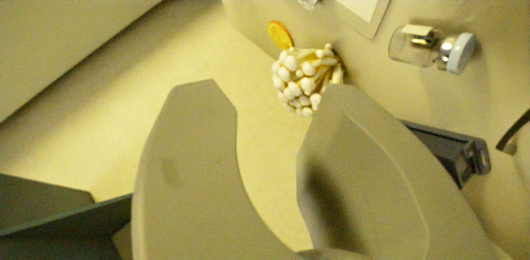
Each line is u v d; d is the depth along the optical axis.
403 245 0.061
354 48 0.266
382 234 0.070
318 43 0.315
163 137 0.064
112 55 0.557
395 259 0.061
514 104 0.167
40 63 0.471
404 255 0.058
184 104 0.077
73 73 0.556
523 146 0.182
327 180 0.103
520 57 0.144
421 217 0.056
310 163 0.118
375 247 0.073
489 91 0.175
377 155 0.074
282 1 0.311
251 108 0.443
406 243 0.060
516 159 0.195
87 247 0.329
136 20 0.594
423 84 0.223
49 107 0.525
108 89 0.517
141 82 0.509
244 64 0.485
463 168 0.223
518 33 0.136
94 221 0.330
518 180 0.208
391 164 0.069
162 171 0.055
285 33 0.355
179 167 0.056
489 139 0.204
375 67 0.260
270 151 0.406
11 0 0.383
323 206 0.110
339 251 0.061
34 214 0.294
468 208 0.060
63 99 0.528
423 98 0.235
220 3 0.568
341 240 0.096
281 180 0.384
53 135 0.492
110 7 0.493
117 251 0.374
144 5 0.538
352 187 0.088
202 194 0.052
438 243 0.052
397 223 0.065
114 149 0.454
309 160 0.120
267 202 0.374
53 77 0.505
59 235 0.299
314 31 0.303
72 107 0.514
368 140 0.076
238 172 0.057
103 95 0.512
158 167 0.056
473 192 0.270
